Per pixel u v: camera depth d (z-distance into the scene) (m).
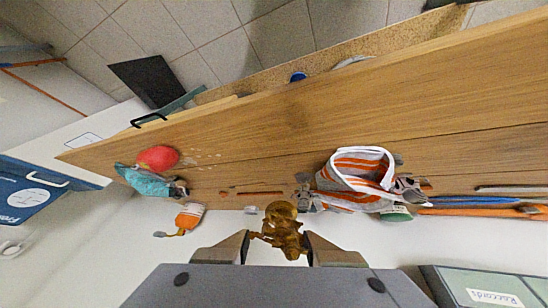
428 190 0.354
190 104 1.184
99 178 0.696
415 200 0.203
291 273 0.070
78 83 1.062
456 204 0.381
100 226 1.001
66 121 0.972
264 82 0.797
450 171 0.284
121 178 0.524
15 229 0.744
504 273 0.277
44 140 0.584
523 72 0.142
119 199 1.118
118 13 0.753
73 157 0.420
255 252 0.553
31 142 0.557
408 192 0.212
